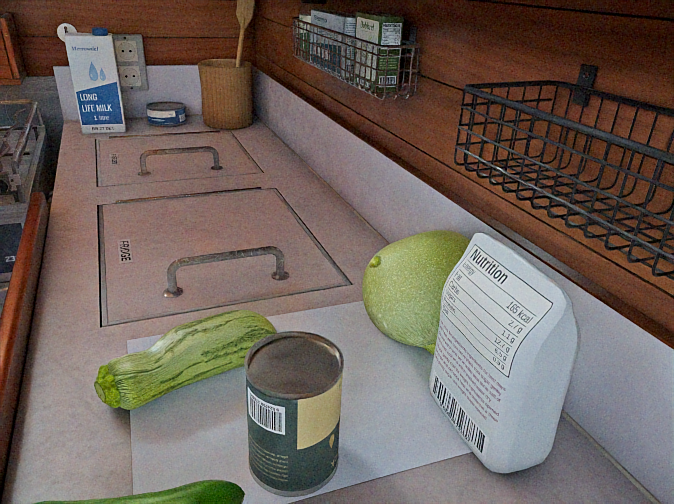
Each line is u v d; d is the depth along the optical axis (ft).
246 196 3.059
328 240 2.605
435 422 1.577
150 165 3.454
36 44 4.043
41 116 4.242
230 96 4.149
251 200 3.010
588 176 1.492
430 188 2.171
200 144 3.893
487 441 1.376
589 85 1.442
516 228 1.793
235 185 3.204
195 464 1.416
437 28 2.066
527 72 1.655
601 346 1.468
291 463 1.290
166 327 1.939
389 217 2.548
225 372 1.734
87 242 2.493
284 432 1.246
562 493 1.386
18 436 1.485
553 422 1.361
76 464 1.409
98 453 1.441
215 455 1.443
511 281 1.313
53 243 2.472
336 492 1.359
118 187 3.102
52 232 2.569
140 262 2.347
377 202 2.649
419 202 2.267
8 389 1.519
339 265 2.389
